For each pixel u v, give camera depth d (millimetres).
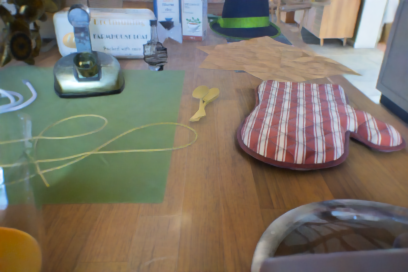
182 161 476
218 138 537
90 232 356
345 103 603
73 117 598
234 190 418
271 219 373
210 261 322
